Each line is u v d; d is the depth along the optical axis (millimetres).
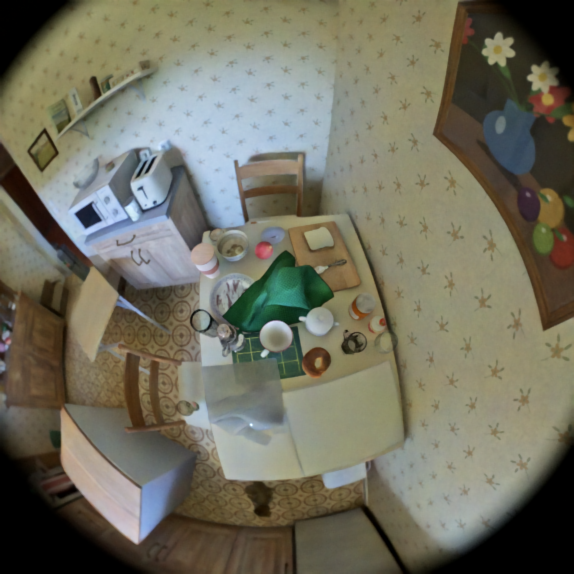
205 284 794
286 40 488
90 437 298
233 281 786
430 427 361
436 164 364
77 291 1528
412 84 293
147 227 919
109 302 837
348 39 399
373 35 266
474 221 285
